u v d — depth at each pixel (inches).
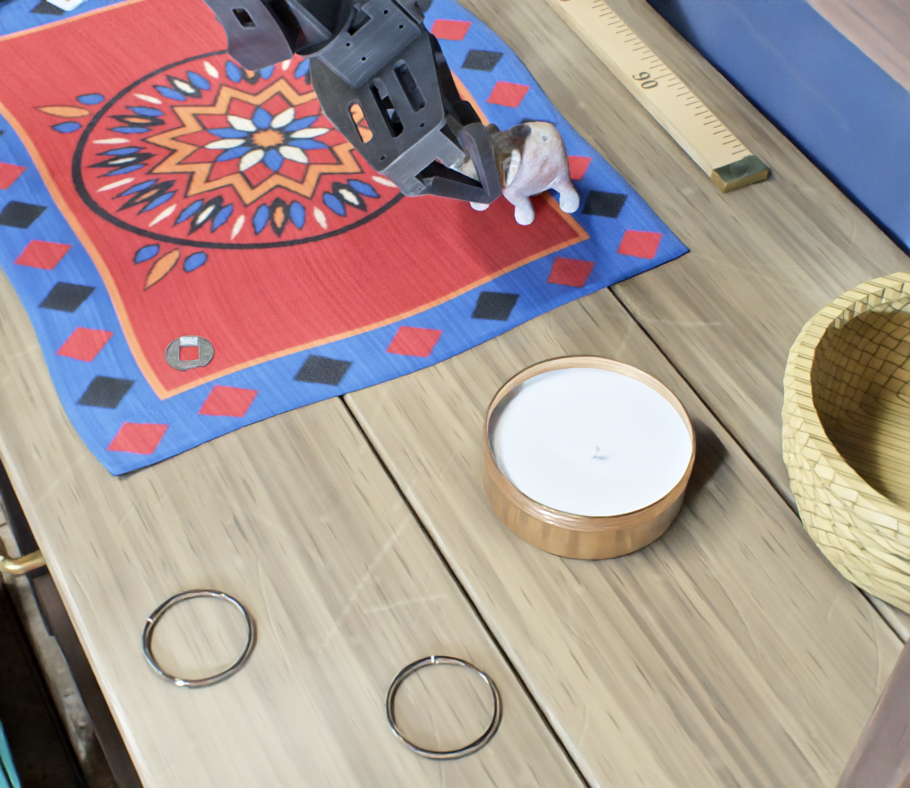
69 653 59.56
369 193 33.93
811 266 32.85
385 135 28.12
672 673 26.20
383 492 28.56
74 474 28.63
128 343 30.77
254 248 32.69
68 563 27.33
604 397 28.99
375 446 29.39
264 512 28.18
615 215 33.65
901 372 29.73
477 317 31.50
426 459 29.10
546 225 33.41
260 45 27.70
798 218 33.84
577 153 34.98
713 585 27.41
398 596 27.07
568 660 26.31
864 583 27.15
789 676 26.23
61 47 37.05
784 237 33.42
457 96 31.75
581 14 38.12
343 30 27.96
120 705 25.51
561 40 37.86
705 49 37.84
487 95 36.28
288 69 36.75
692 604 27.13
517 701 25.76
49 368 30.26
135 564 27.35
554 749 25.20
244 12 27.72
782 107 35.79
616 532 27.08
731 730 25.52
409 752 25.09
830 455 25.60
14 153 34.44
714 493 28.77
